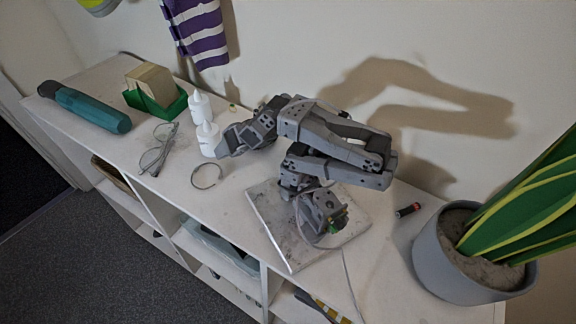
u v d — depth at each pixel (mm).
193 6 452
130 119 571
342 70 470
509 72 347
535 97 350
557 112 348
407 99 443
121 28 739
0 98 859
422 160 506
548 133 369
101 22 772
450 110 418
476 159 448
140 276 1054
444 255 335
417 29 369
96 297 998
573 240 269
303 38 469
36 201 1231
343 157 309
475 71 366
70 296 995
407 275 425
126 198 867
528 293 589
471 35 342
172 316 974
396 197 519
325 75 495
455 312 395
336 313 636
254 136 353
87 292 1007
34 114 622
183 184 509
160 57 733
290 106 318
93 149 550
